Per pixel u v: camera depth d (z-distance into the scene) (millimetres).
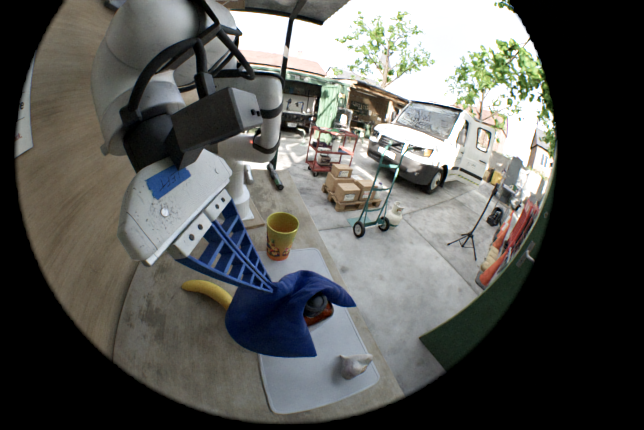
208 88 81
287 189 796
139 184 69
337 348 161
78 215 108
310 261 408
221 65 196
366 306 833
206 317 205
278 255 387
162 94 86
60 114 71
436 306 601
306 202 2271
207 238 119
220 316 217
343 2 829
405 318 623
